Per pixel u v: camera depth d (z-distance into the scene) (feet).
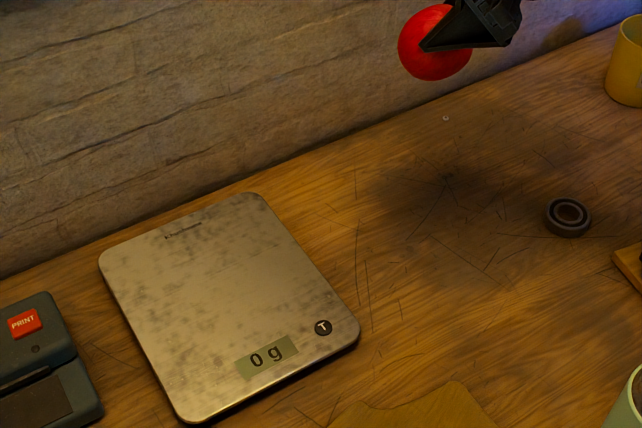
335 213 2.956
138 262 2.704
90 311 2.651
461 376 2.476
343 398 2.425
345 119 3.245
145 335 2.499
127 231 2.897
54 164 2.591
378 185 3.056
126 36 2.419
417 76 2.241
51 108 2.443
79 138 2.577
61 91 2.422
